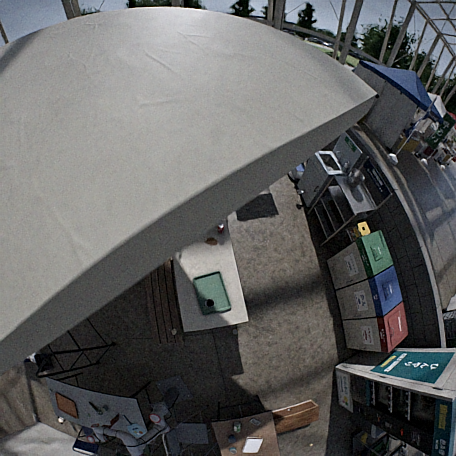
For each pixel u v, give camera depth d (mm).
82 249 159
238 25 300
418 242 1240
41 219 146
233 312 1556
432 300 950
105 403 1002
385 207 1774
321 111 296
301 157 348
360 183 1902
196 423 1168
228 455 793
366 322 1493
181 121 218
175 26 259
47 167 158
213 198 239
